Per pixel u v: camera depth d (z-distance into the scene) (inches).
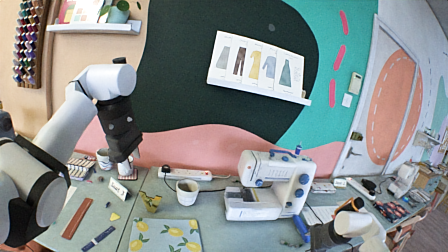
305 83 36.73
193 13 28.86
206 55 31.90
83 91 10.74
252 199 27.18
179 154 37.46
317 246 16.73
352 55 36.26
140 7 24.80
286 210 26.61
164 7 27.53
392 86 42.03
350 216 12.75
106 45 27.70
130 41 28.50
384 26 34.20
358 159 48.46
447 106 58.49
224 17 29.97
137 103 32.57
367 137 46.16
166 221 22.14
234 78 32.22
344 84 38.44
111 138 13.90
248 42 31.46
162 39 29.55
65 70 27.10
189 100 34.15
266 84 32.46
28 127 26.62
